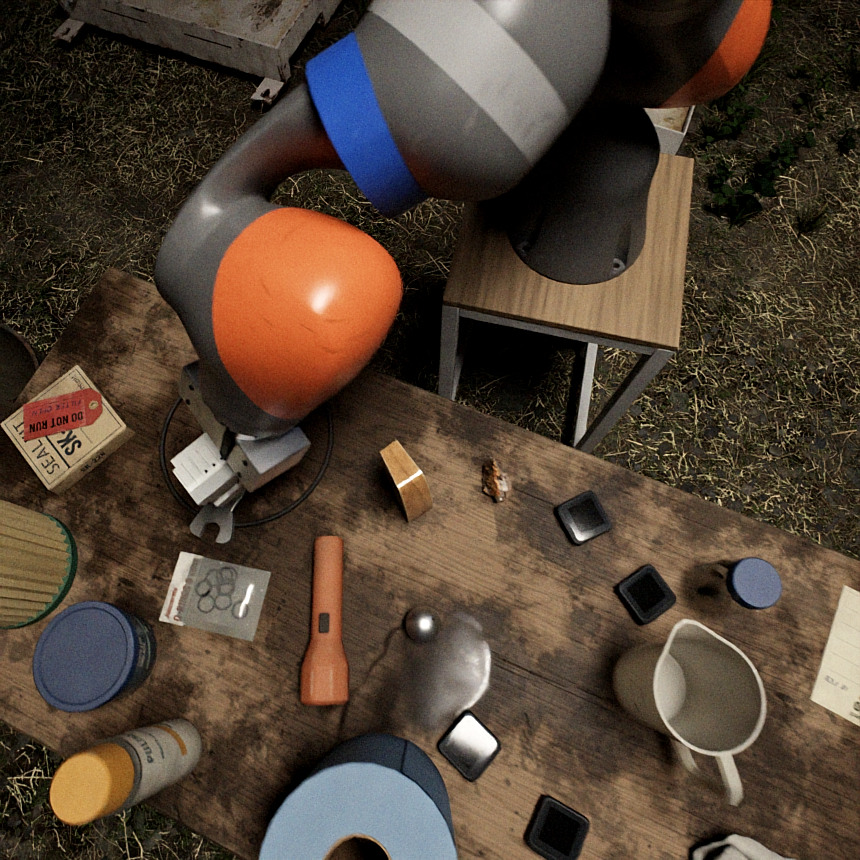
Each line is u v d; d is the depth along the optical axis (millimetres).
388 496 785
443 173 341
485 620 726
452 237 1951
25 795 1412
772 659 700
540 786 661
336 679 661
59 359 872
